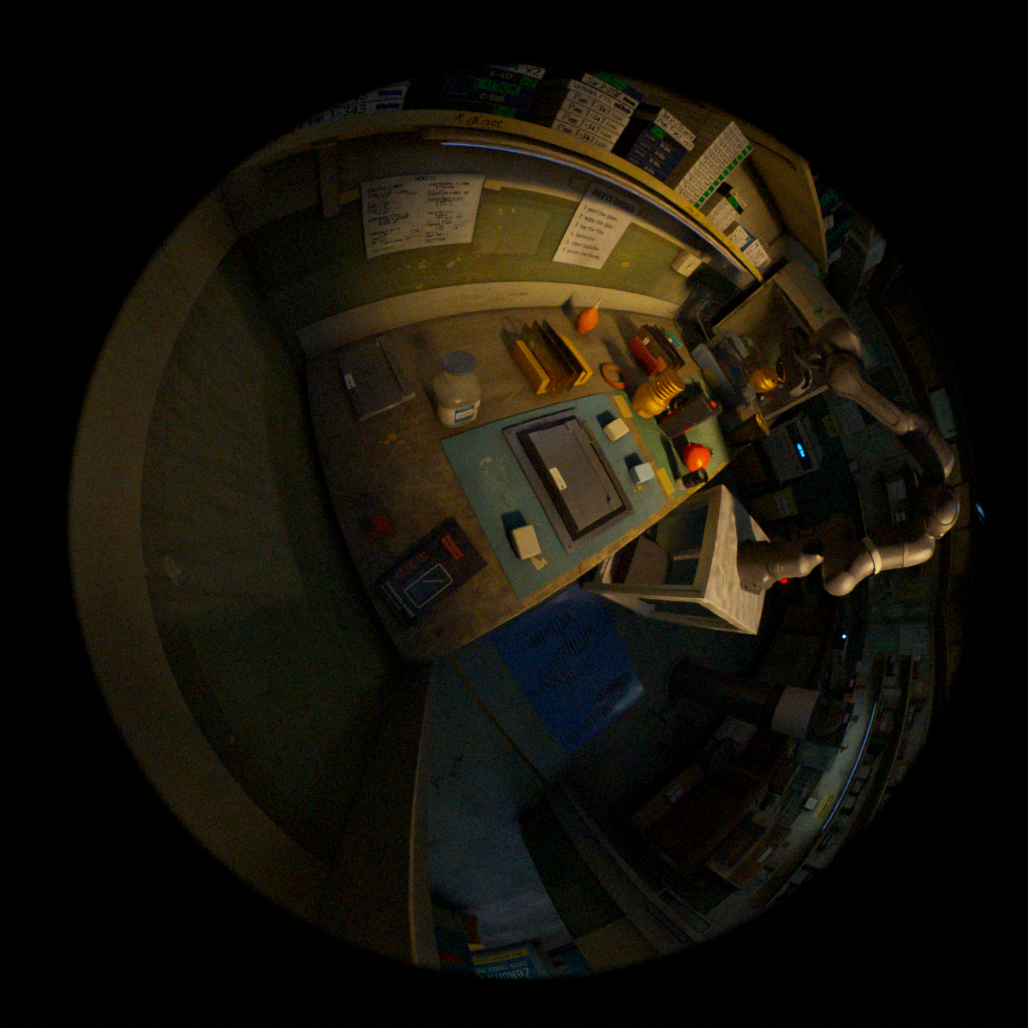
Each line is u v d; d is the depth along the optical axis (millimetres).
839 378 224
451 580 366
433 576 359
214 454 106
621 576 1109
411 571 351
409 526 374
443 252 304
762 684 781
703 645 1467
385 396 390
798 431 1204
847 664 931
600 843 539
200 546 78
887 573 774
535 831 758
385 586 336
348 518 347
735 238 204
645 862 640
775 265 414
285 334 270
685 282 575
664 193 126
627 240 376
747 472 1830
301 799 51
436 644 351
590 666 1203
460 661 1042
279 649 123
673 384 446
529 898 600
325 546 297
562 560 431
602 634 1256
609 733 1156
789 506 1508
